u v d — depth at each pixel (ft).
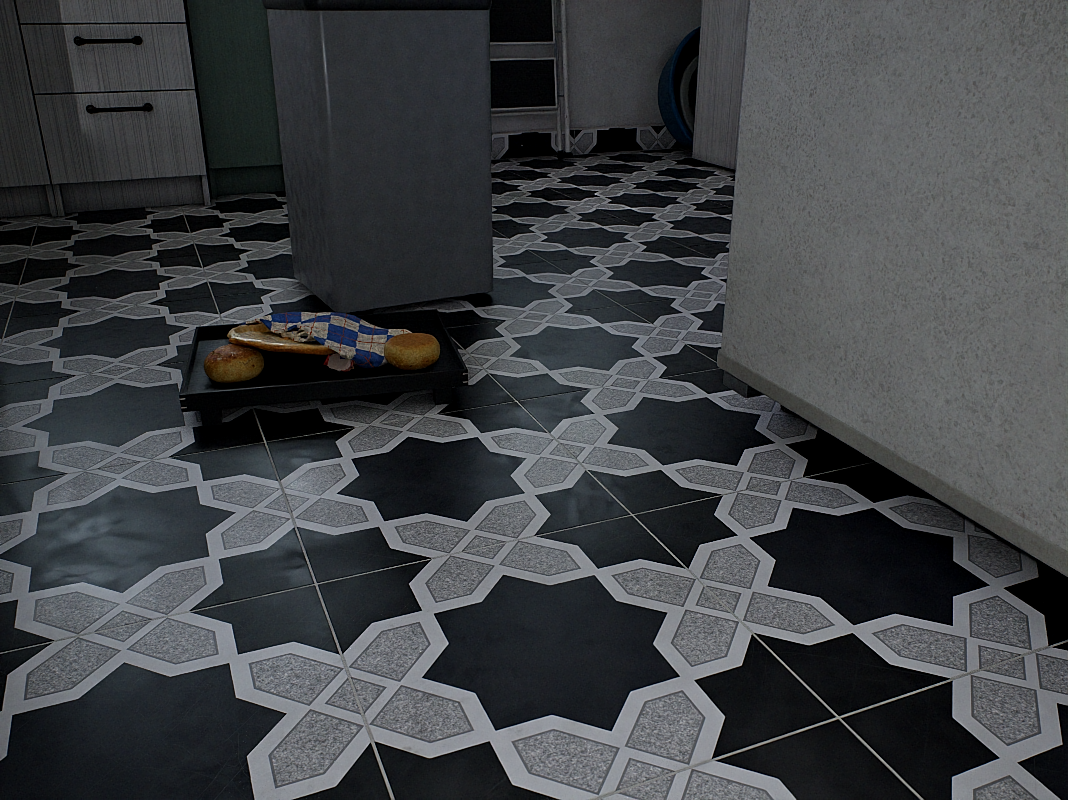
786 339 4.368
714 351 5.914
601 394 5.265
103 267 7.724
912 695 2.991
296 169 6.641
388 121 6.131
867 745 2.793
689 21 13.363
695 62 12.899
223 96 9.995
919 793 2.621
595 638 3.254
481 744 2.790
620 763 2.722
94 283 7.290
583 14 12.728
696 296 7.009
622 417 4.976
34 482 4.292
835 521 3.988
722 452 4.594
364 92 5.992
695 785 2.646
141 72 9.279
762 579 3.588
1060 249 2.986
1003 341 3.242
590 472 4.400
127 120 9.384
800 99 4.023
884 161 3.628
